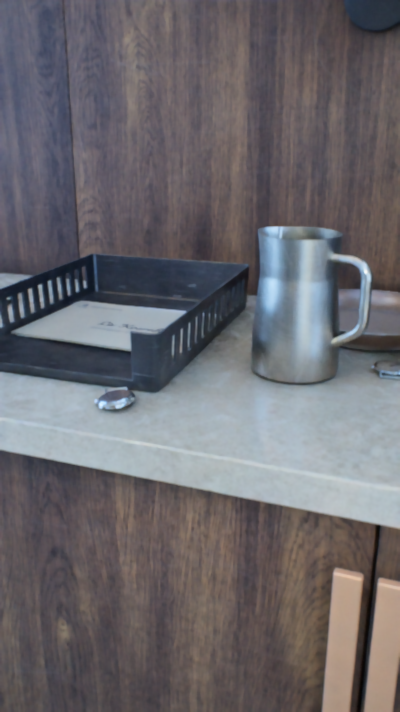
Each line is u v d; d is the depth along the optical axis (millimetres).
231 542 583
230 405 632
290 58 905
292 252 640
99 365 724
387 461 528
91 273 1014
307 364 671
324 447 550
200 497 579
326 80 898
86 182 1074
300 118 925
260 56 918
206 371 717
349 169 923
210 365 735
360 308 645
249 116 949
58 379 696
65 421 599
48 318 876
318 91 906
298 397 650
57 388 673
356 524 533
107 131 1033
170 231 1049
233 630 614
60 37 1012
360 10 844
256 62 922
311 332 662
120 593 650
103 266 1015
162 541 610
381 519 501
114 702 704
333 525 541
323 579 561
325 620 573
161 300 985
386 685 529
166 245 1059
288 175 956
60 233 1121
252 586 590
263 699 628
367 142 904
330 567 555
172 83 973
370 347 767
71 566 662
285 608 585
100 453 578
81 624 684
